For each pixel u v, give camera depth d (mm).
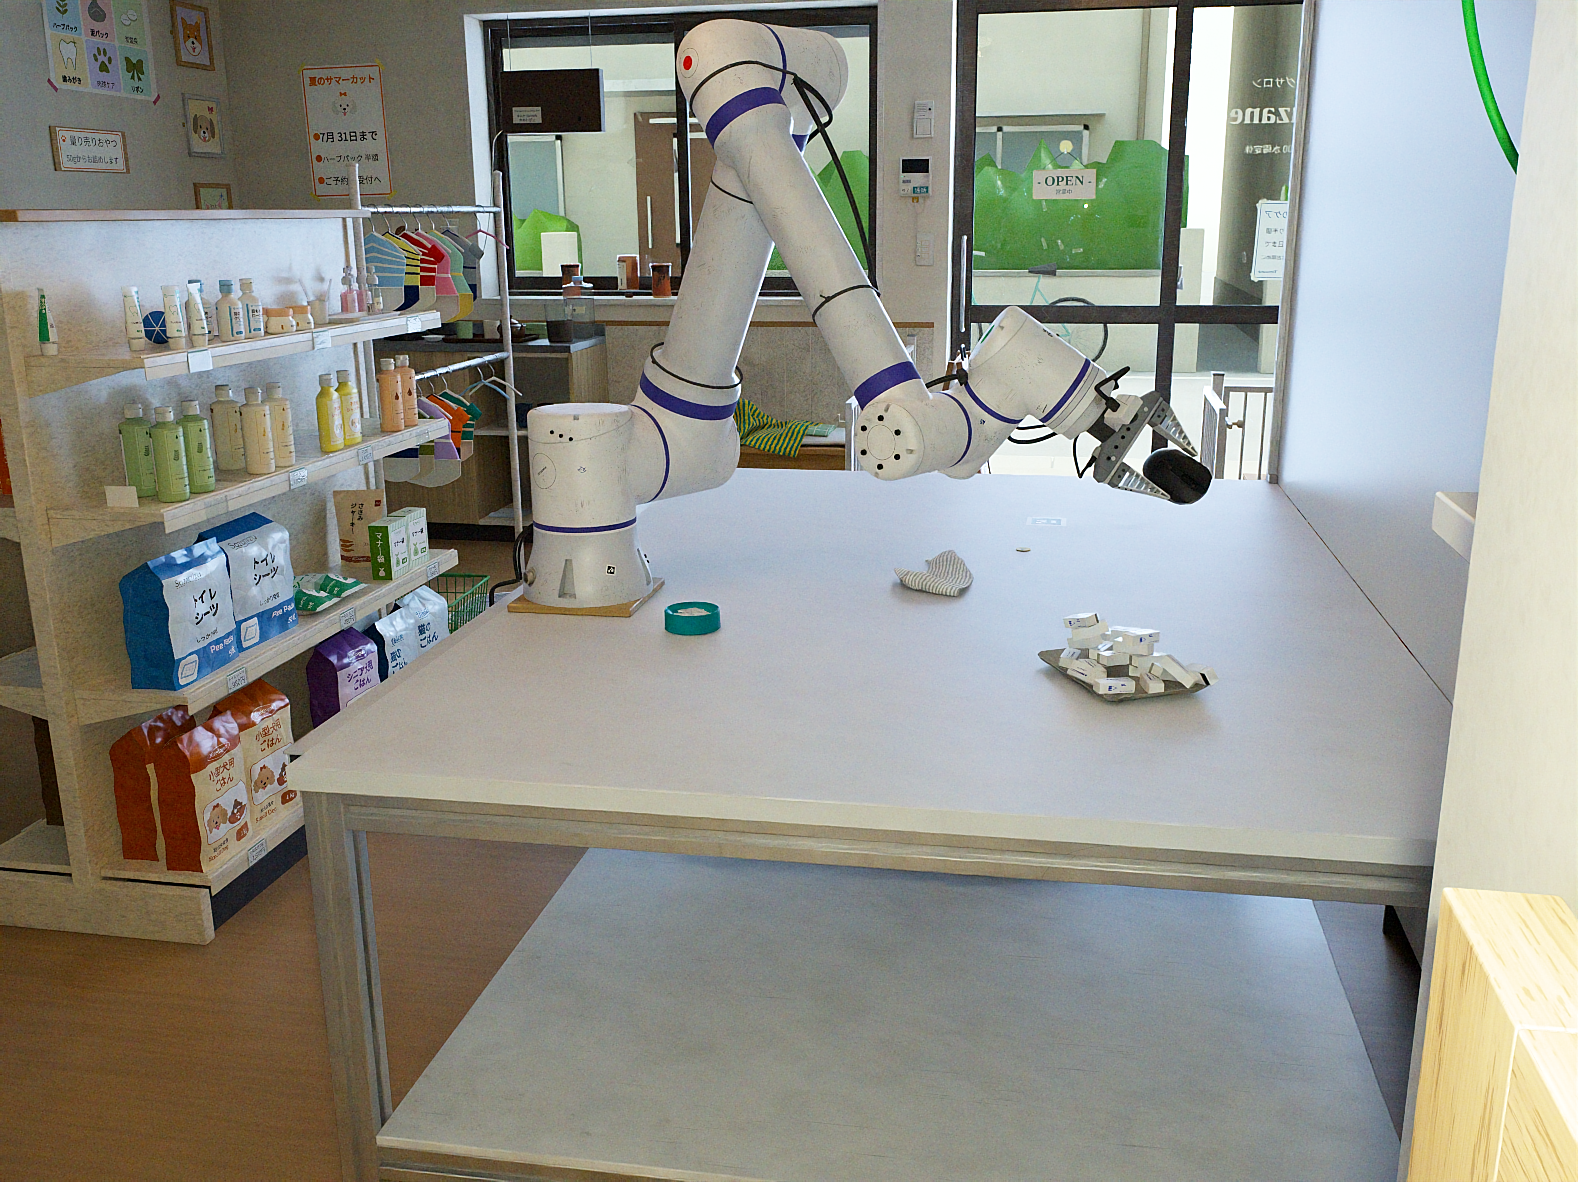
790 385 5746
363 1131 1674
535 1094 1749
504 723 1676
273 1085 2171
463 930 2636
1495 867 424
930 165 5400
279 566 2840
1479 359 1654
